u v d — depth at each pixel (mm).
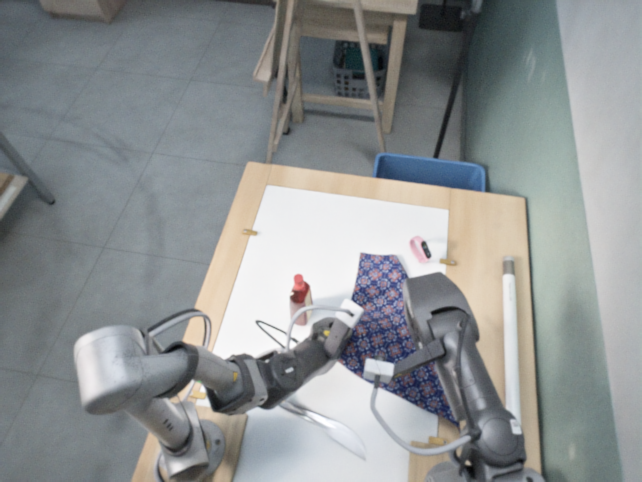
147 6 3193
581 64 986
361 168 2378
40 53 2929
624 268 698
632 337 652
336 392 937
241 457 875
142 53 2915
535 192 1150
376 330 963
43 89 2744
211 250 2126
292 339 875
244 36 2995
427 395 925
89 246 2148
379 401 926
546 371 922
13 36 3028
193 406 802
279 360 715
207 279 1080
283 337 1001
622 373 663
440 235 1136
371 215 1171
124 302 1992
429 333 651
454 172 1735
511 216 1162
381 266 1088
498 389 935
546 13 1290
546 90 1186
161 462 831
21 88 2752
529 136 1271
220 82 2756
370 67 1802
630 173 723
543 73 1233
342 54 2854
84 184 2349
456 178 1758
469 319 660
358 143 2473
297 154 2437
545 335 954
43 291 2027
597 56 912
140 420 580
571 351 827
